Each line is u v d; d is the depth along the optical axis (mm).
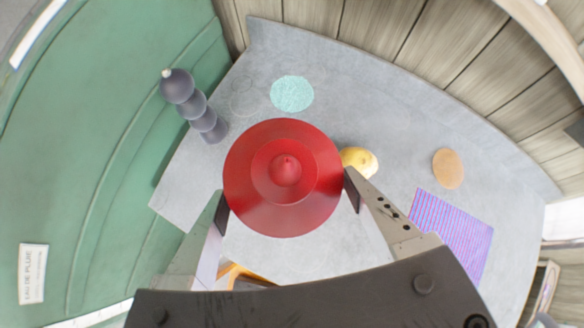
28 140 157
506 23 193
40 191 198
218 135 465
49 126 193
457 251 407
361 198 110
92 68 237
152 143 474
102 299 403
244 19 515
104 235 391
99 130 305
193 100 338
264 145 109
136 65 327
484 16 214
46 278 206
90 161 305
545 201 423
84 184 303
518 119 331
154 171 522
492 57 269
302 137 124
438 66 377
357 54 449
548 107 235
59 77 181
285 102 499
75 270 290
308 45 493
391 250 74
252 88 527
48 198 218
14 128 124
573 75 56
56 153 221
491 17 205
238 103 515
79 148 271
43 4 244
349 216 440
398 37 371
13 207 137
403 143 484
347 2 352
